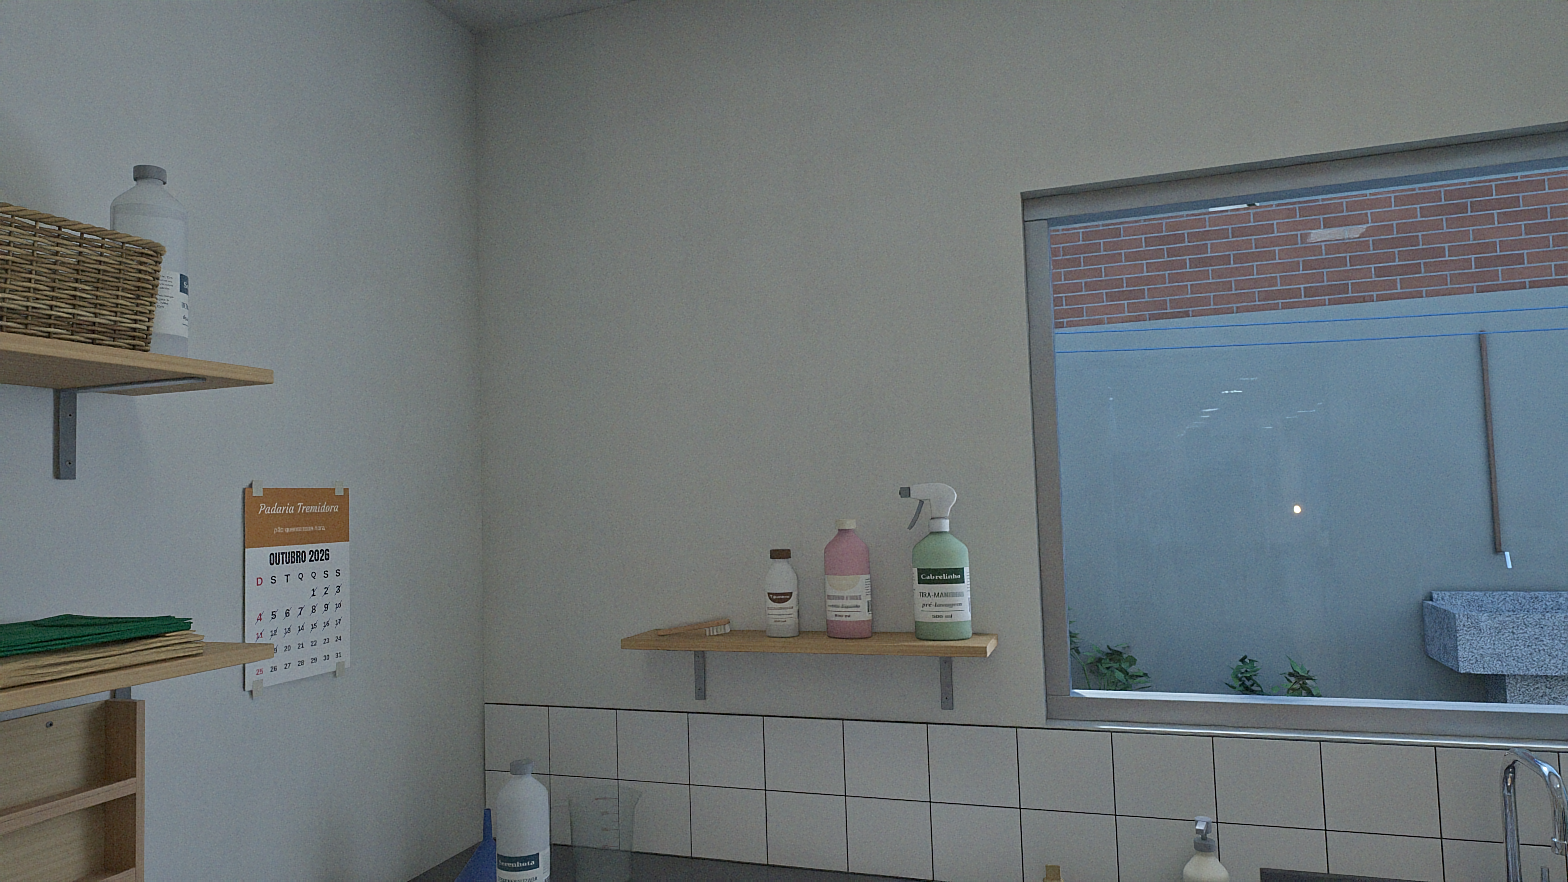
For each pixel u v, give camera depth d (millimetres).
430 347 1899
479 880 1700
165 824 1334
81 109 1272
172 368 1106
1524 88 1455
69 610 1227
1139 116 1633
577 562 1946
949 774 1680
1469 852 1429
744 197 1862
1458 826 1435
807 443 1799
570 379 1969
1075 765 1613
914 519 1638
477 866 1716
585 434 1953
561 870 1788
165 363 1098
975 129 1722
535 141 2022
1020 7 1705
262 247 1534
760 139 1856
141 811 1237
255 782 1473
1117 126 1643
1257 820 1522
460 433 1972
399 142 1844
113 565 1283
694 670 1845
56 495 1219
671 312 1902
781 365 1822
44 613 1198
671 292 1904
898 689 1724
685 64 1915
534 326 2003
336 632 1631
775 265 1835
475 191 2059
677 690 1863
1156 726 1606
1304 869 1498
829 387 1790
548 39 2022
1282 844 1509
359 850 1663
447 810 1879
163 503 1354
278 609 1522
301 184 1614
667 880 1724
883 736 1721
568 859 1842
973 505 1695
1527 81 1454
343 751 1640
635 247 1934
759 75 1863
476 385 2030
